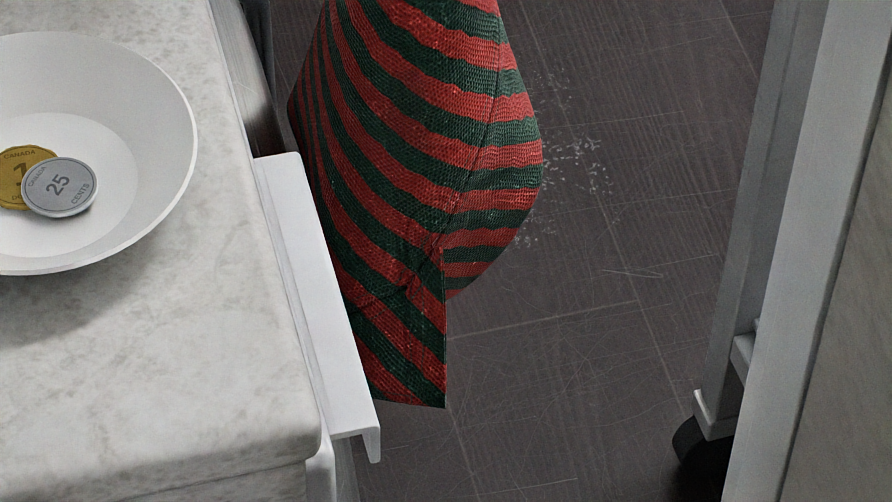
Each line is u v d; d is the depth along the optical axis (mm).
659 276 1939
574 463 1817
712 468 1800
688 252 1956
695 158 2024
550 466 1815
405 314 993
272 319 673
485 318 1907
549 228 1970
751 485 540
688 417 1847
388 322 998
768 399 513
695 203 1991
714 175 2012
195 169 710
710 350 1703
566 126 2046
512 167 984
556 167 2015
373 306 996
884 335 435
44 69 715
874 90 413
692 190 2001
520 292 1925
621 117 2054
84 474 641
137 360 663
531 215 1979
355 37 907
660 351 1889
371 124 929
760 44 2114
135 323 671
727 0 2150
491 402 1853
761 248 1568
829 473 484
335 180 965
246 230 695
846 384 462
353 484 990
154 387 657
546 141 2034
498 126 956
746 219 1554
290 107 1030
